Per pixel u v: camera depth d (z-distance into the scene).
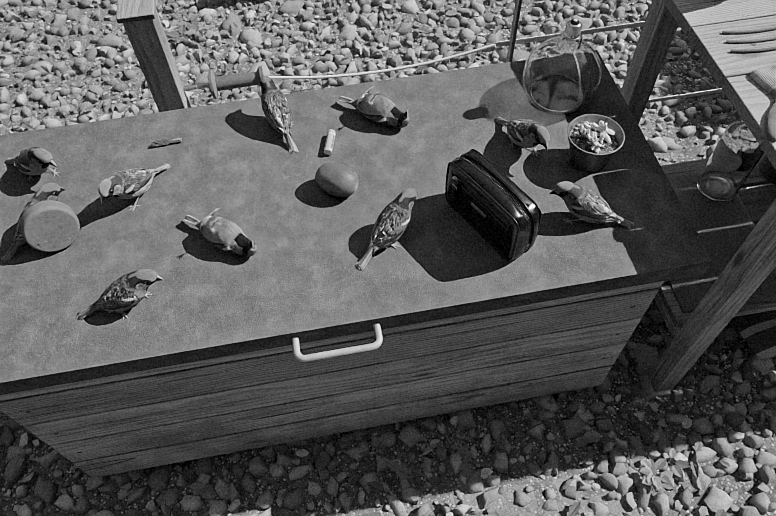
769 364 1.544
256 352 1.064
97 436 1.222
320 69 2.162
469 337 1.157
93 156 1.159
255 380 1.146
